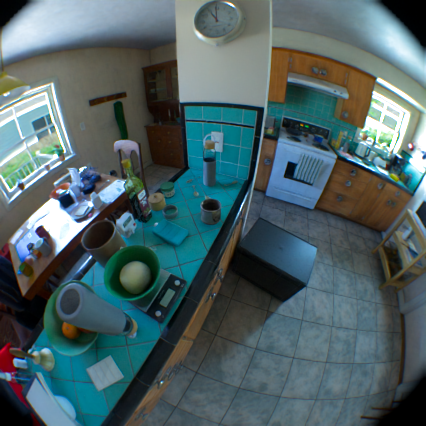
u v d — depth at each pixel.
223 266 0.901
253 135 0.718
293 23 0.711
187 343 0.653
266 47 0.409
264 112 0.638
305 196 1.913
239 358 0.862
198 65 0.577
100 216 0.981
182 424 0.450
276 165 1.842
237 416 0.496
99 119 1.759
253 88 0.568
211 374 0.778
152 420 0.451
